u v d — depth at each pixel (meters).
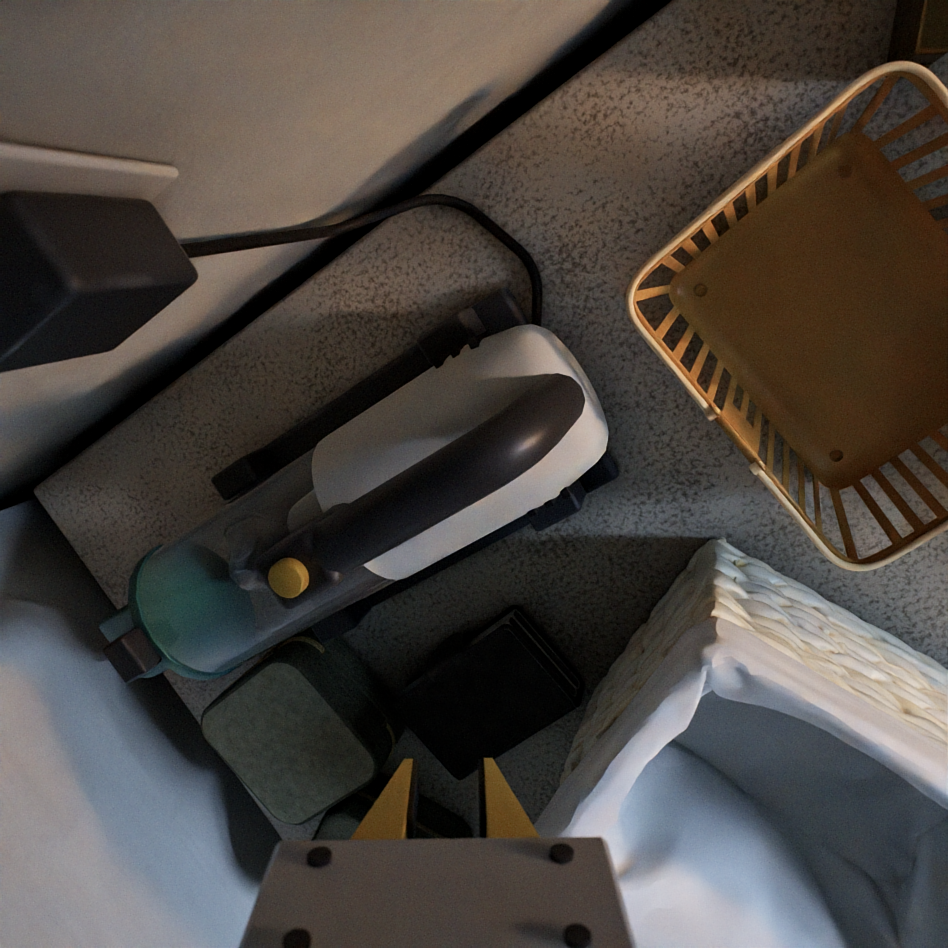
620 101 0.385
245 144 0.278
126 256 0.230
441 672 0.477
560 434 0.303
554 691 0.460
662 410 0.424
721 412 0.341
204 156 0.268
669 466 0.432
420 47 0.288
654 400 0.424
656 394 0.422
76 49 0.181
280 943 0.164
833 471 0.406
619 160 0.393
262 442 0.494
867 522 0.414
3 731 0.490
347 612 0.469
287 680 0.476
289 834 0.589
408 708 0.491
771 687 0.301
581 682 0.483
